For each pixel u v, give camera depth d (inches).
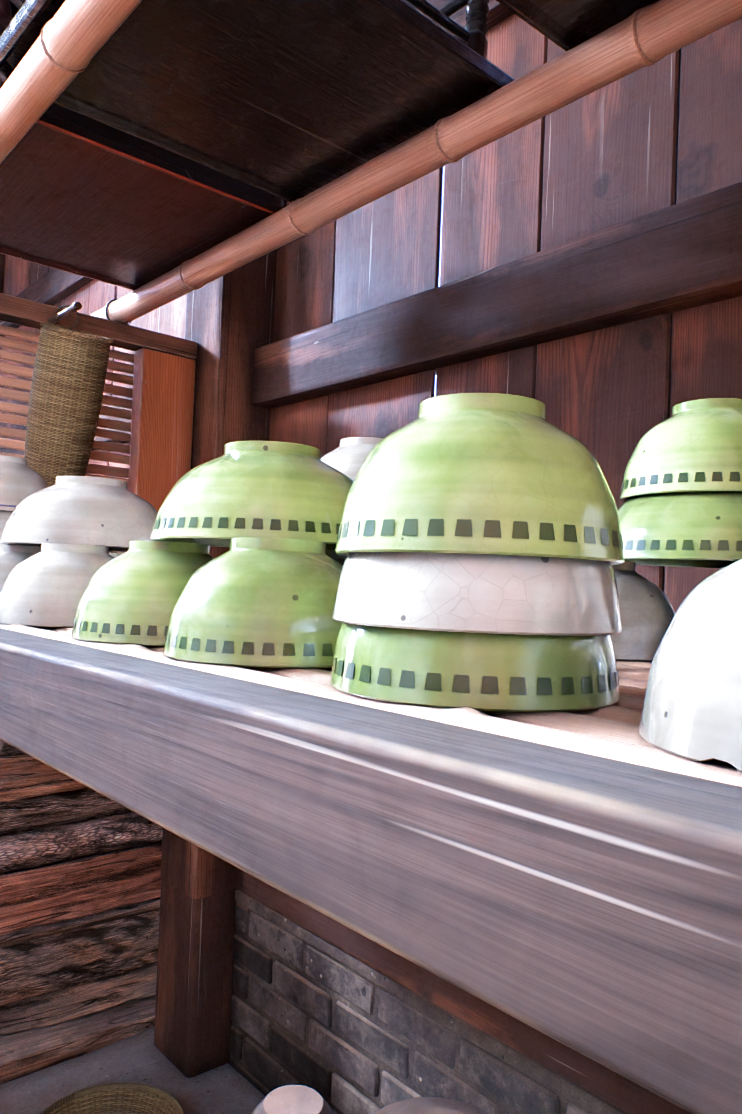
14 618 26.72
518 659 12.35
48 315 64.58
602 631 12.96
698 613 9.77
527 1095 47.78
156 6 33.64
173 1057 71.05
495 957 8.10
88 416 60.67
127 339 68.88
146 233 56.11
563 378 49.68
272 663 16.97
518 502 12.38
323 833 10.23
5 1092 66.41
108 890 73.91
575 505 12.72
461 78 37.61
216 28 34.84
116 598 21.48
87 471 68.78
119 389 70.56
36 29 35.36
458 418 13.44
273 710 11.47
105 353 60.45
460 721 11.46
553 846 7.64
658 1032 6.78
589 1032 7.27
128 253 59.75
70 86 39.43
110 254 60.07
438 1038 53.39
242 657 17.00
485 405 13.71
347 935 60.38
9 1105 64.82
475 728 11.10
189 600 18.06
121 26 34.95
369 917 9.52
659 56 32.07
